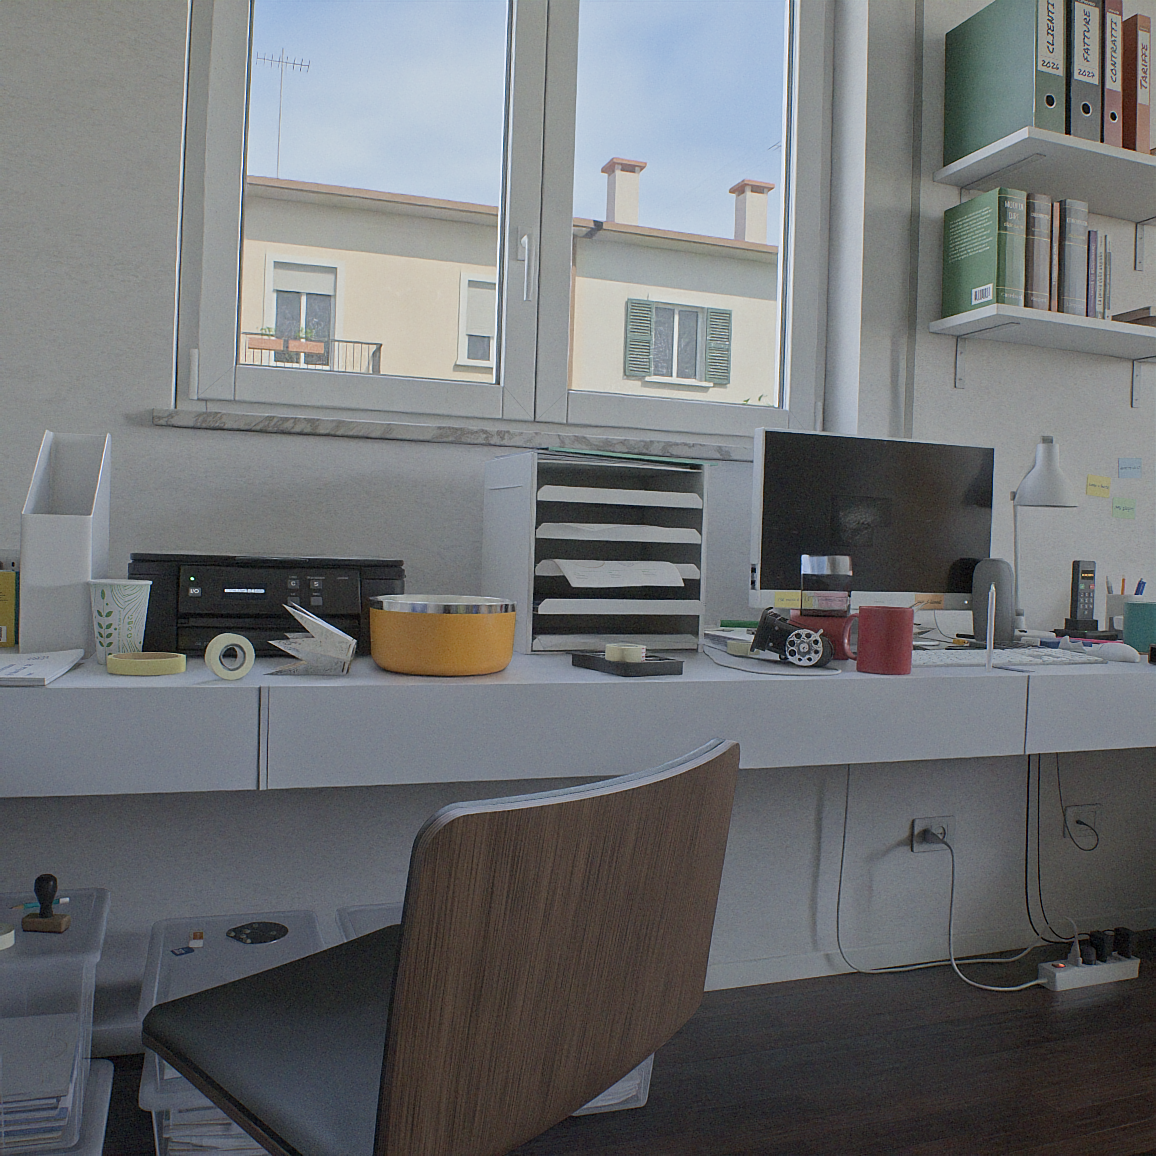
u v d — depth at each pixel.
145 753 1.175
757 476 1.988
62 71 1.729
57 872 1.775
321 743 1.239
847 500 2.033
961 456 2.113
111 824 1.801
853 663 1.671
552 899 0.791
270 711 1.218
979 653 1.767
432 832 0.710
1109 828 2.543
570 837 0.790
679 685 1.387
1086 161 2.131
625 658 1.413
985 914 2.426
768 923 2.235
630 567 1.679
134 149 1.773
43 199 1.729
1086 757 2.509
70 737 1.148
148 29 1.771
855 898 2.305
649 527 1.722
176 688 1.183
